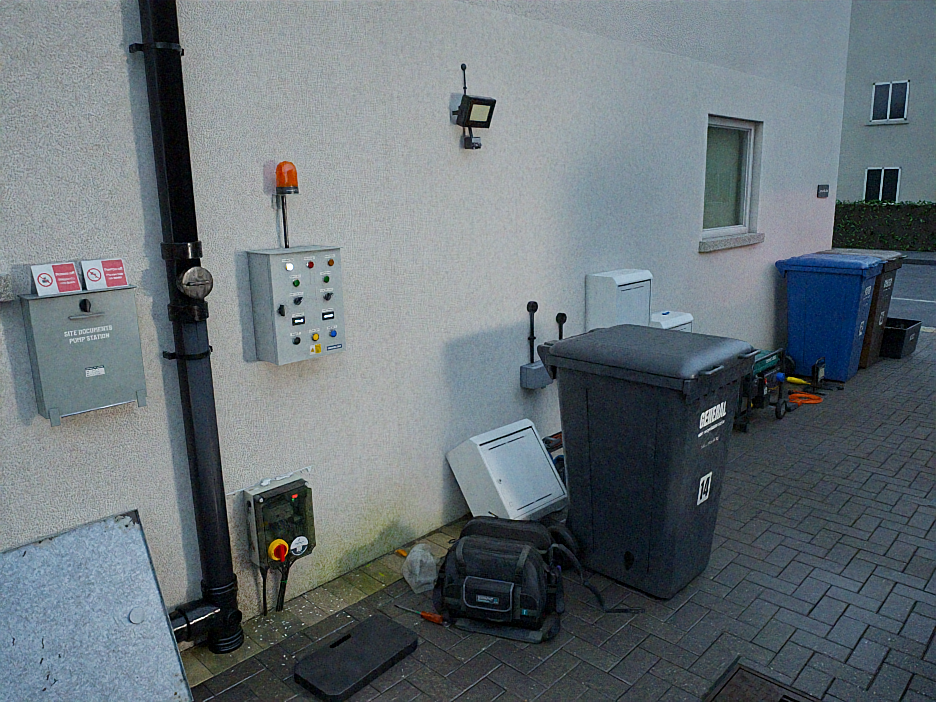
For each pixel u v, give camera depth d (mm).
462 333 3432
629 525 2851
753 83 5388
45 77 2012
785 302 6523
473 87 3252
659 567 2796
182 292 2250
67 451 2204
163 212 2232
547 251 3823
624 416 2738
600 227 4153
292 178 2645
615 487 2855
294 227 2679
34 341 2000
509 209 3550
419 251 3158
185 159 2220
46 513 2182
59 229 2097
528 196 3643
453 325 3379
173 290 2285
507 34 3365
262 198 2565
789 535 3357
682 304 5039
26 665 2050
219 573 2516
